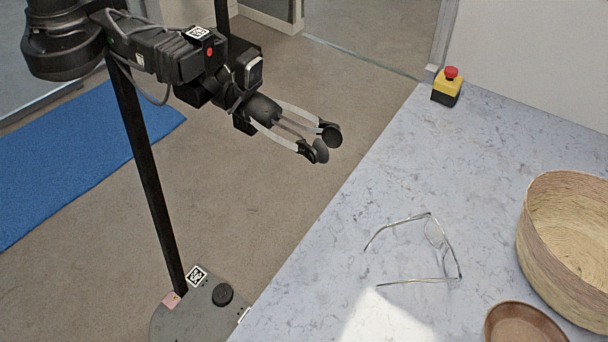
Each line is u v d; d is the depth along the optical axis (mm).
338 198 865
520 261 738
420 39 3017
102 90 2446
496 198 874
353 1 3481
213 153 2088
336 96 2472
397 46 2934
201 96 703
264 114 697
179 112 2308
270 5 3014
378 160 951
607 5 912
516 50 1073
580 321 655
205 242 1700
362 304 695
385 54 2848
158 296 1524
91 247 1671
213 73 718
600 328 643
